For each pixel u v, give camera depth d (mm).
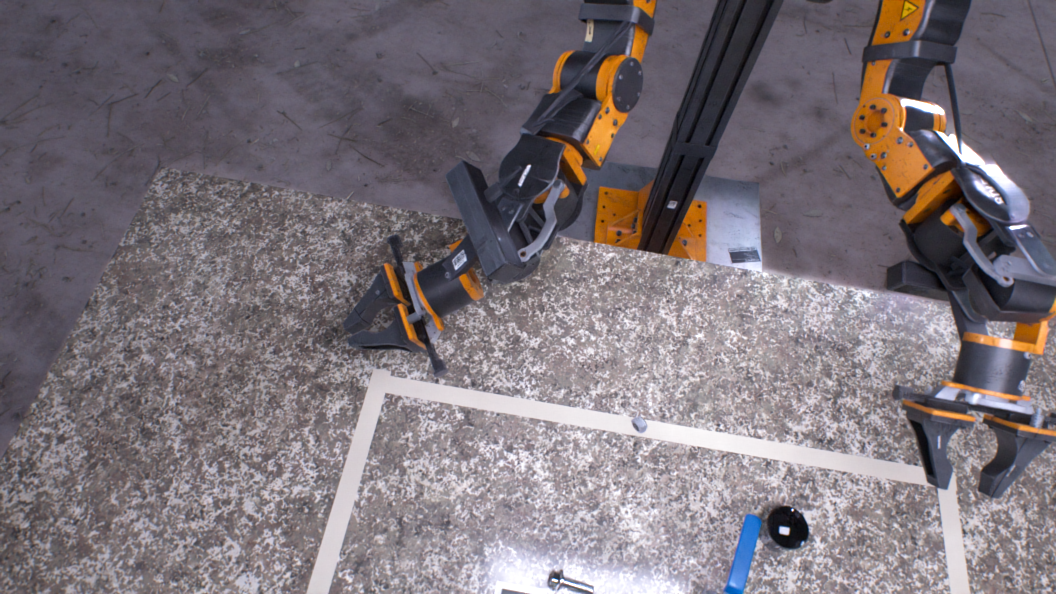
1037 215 2016
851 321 954
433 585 758
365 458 819
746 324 940
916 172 672
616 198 1339
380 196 1892
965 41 2362
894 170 693
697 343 922
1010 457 638
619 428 858
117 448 805
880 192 2017
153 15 2163
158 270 920
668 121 2095
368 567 762
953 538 820
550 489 816
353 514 788
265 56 2112
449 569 767
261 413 837
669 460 843
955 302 681
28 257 1731
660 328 929
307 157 1939
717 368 906
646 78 2176
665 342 919
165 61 2075
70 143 1907
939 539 819
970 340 630
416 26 2218
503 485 815
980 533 826
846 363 922
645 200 1233
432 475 815
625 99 710
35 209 1798
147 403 833
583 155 715
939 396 630
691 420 869
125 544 757
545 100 715
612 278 961
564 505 809
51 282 1703
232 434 822
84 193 1833
